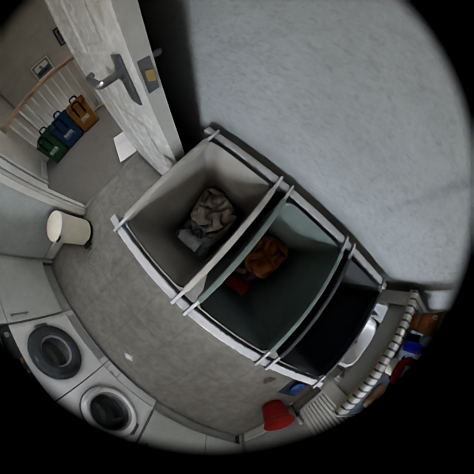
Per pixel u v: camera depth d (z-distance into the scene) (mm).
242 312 361
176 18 191
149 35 274
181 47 260
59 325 450
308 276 308
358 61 85
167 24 215
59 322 472
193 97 397
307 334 301
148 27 247
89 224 1027
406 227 129
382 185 153
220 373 576
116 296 828
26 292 368
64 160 1365
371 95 99
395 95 71
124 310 786
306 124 216
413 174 92
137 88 203
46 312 423
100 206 1121
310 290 258
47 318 398
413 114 61
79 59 328
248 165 366
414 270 117
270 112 257
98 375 320
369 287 228
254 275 510
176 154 384
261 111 272
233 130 389
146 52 148
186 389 484
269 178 338
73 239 808
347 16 54
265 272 447
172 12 180
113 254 963
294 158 297
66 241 750
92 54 209
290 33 119
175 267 326
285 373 147
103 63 209
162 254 335
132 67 156
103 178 1230
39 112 1295
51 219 680
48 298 539
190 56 270
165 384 497
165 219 496
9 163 610
